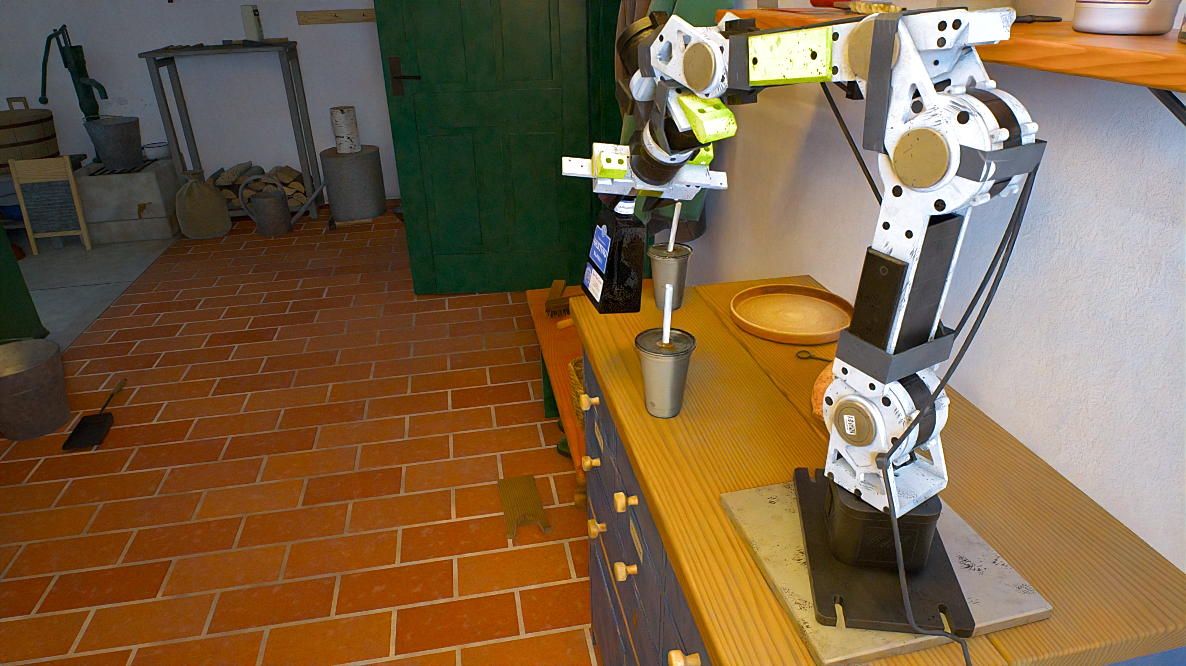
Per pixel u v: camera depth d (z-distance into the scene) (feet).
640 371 3.365
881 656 1.903
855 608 1.973
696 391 3.192
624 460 3.357
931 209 1.657
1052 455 2.663
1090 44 1.523
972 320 3.027
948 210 1.622
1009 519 2.394
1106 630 1.973
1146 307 2.218
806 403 3.082
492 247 11.181
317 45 15.126
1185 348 2.104
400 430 8.058
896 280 1.769
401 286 11.914
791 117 4.459
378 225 14.982
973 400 3.073
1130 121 2.201
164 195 14.309
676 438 2.869
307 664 5.276
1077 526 2.353
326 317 10.862
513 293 11.541
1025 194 1.636
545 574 6.052
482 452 7.648
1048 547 2.271
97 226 14.165
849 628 1.953
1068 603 2.064
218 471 7.431
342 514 6.789
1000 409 2.915
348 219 15.174
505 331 10.296
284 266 12.904
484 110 10.242
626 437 2.912
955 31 1.498
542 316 7.093
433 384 8.969
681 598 2.560
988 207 2.861
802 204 4.442
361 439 7.912
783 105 4.549
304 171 15.080
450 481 7.213
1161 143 2.109
